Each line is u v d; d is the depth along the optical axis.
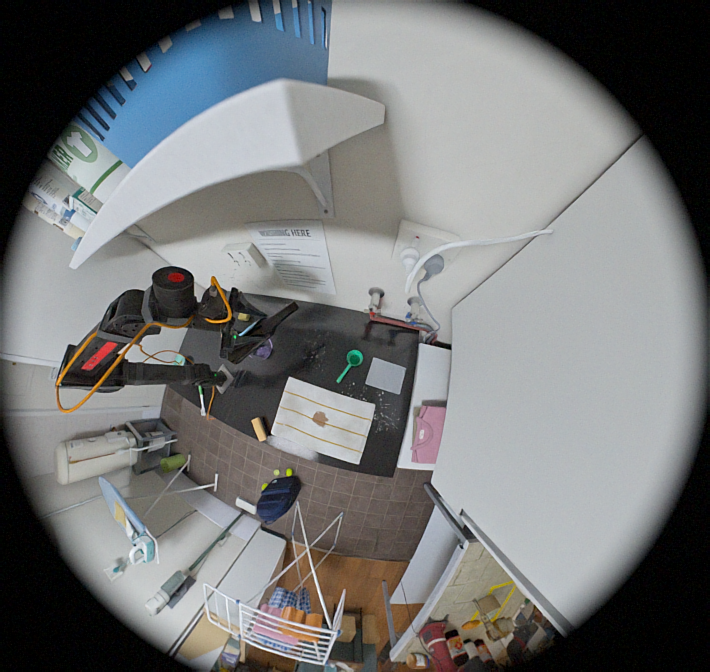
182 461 1.021
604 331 0.052
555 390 0.095
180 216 0.202
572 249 0.076
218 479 1.043
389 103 0.062
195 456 1.096
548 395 0.102
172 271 0.136
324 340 0.535
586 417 0.057
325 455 0.427
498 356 0.195
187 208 0.186
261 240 0.291
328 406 0.467
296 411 0.461
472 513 0.131
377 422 0.457
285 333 0.544
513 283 0.174
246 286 0.545
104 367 0.119
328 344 0.531
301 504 1.025
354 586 0.690
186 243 0.296
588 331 0.067
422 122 0.072
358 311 0.566
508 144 0.058
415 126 0.078
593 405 0.054
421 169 0.121
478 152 0.079
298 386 0.479
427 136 0.084
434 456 0.428
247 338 0.271
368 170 0.138
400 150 0.106
